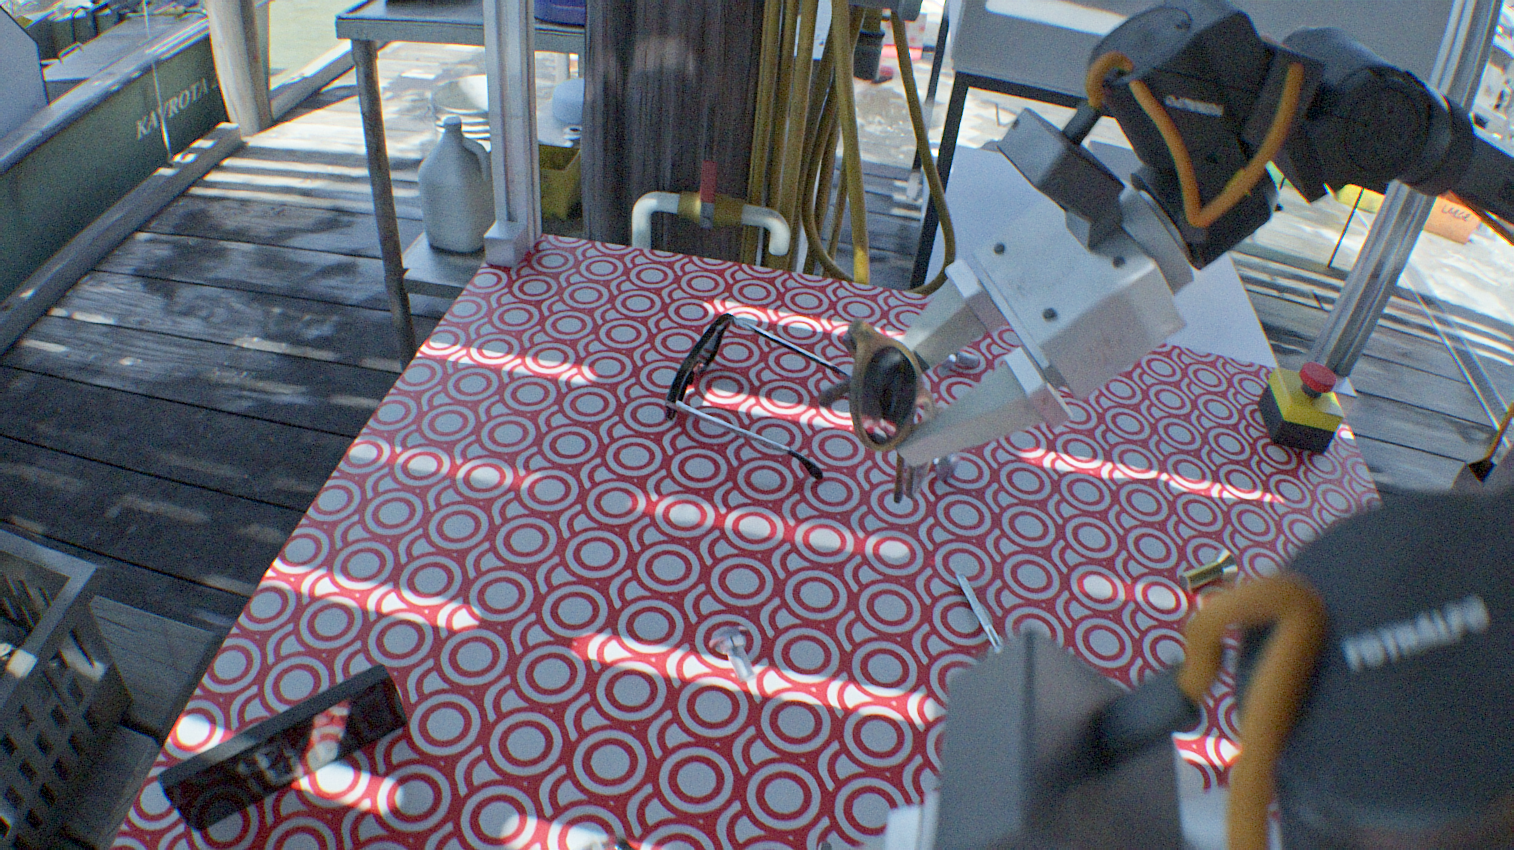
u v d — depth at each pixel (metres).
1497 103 3.585
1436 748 0.099
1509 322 3.200
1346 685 0.115
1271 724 0.116
